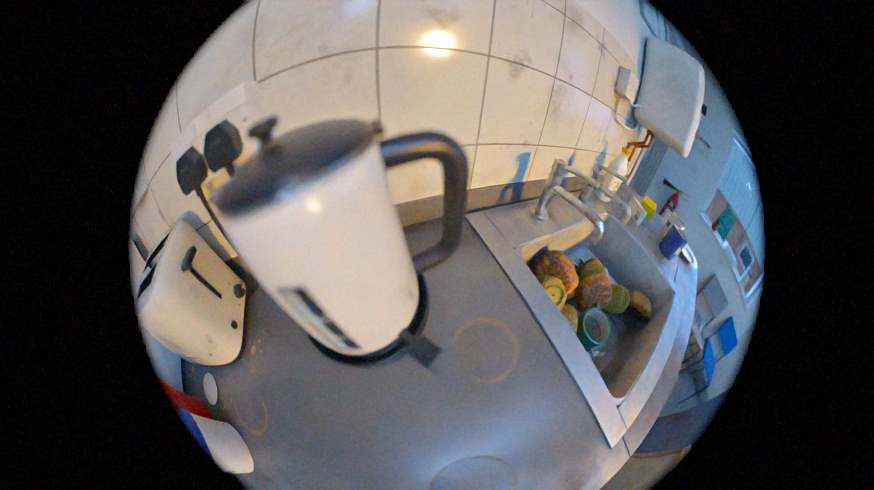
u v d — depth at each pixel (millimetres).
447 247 220
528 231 360
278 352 177
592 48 167
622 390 166
